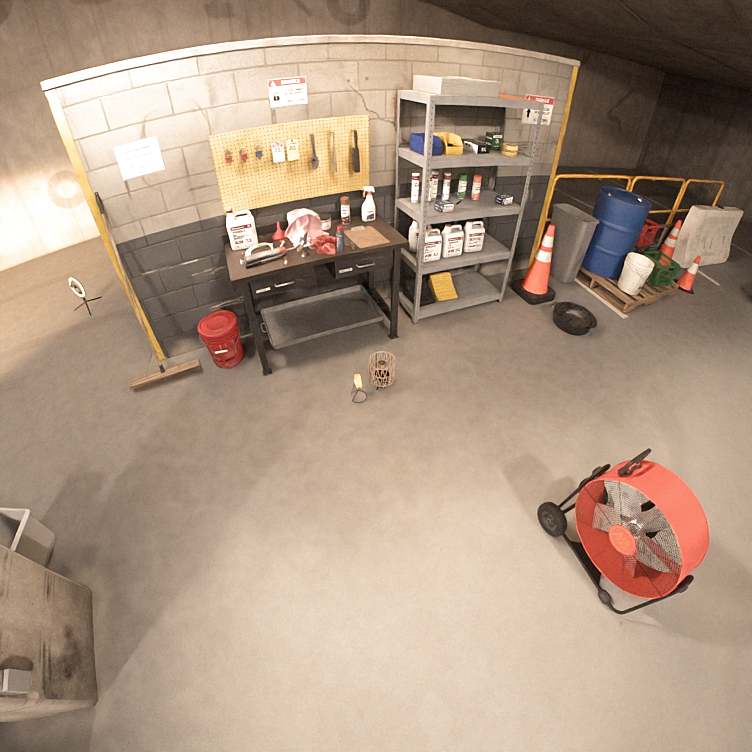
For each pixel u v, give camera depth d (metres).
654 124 7.473
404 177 2.724
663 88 6.814
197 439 2.414
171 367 2.736
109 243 2.154
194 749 1.197
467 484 2.187
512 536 1.945
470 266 3.653
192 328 2.904
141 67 1.553
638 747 1.135
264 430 2.474
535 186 3.228
